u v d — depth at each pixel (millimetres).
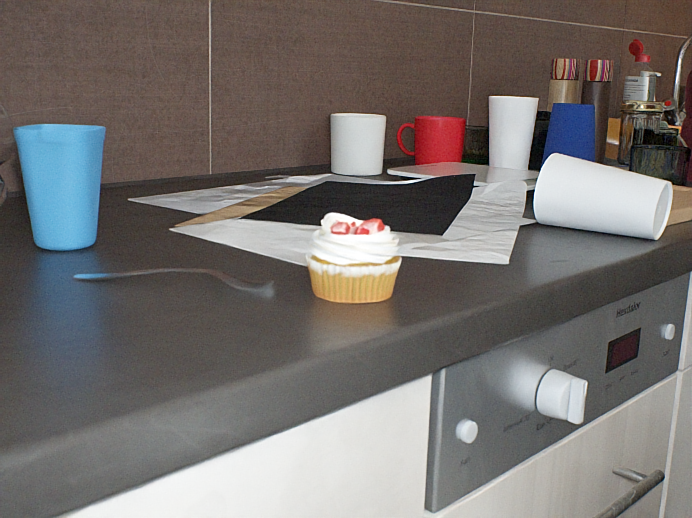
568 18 1749
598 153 1422
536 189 832
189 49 1083
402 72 1396
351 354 470
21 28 919
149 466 380
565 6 1732
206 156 1134
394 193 1014
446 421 589
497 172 1154
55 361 433
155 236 750
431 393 586
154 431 378
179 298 556
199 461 402
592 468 789
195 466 426
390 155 1412
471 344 558
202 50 1098
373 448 533
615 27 1906
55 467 344
